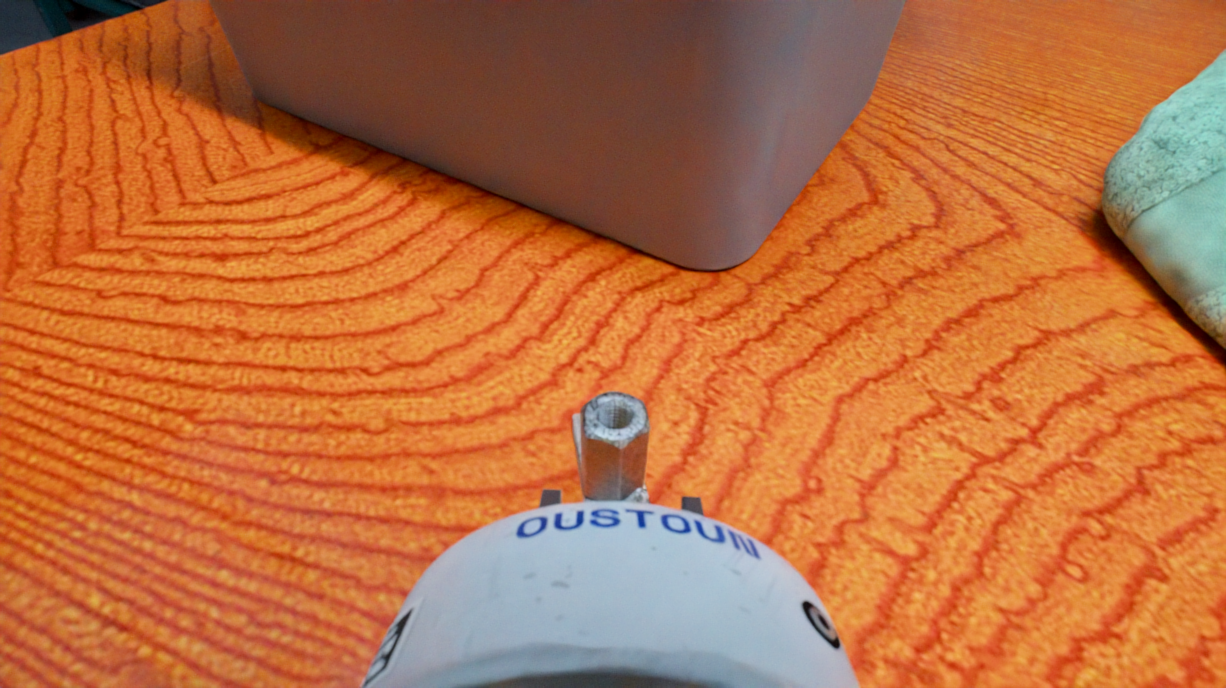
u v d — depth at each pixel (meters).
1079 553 0.175
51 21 1.987
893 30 0.313
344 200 0.275
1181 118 0.237
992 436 0.201
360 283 0.241
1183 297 0.231
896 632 0.160
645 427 0.158
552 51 0.212
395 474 0.187
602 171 0.236
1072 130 0.328
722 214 0.227
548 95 0.226
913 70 0.370
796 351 0.223
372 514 0.178
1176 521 0.182
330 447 0.193
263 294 0.236
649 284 0.244
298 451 0.191
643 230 0.246
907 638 0.159
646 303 0.237
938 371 0.218
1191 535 0.180
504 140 0.252
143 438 0.193
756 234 0.243
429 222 0.266
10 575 0.165
